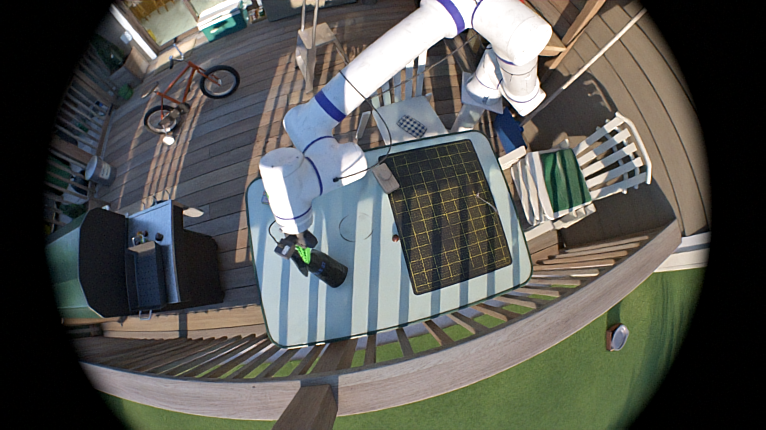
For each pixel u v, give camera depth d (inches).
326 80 79.38
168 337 57.51
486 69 36.96
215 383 20.91
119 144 76.40
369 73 20.47
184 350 42.65
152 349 39.35
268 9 82.42
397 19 88.68
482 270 36.42
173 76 84.69
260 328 59.84
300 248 26.62
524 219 67.08
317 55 83.06
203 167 71.83
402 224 38.29
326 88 21.63
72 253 19.13
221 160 72.29
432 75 79.88
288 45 85.09
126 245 30.28
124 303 26.31
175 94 81.36
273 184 18.72
